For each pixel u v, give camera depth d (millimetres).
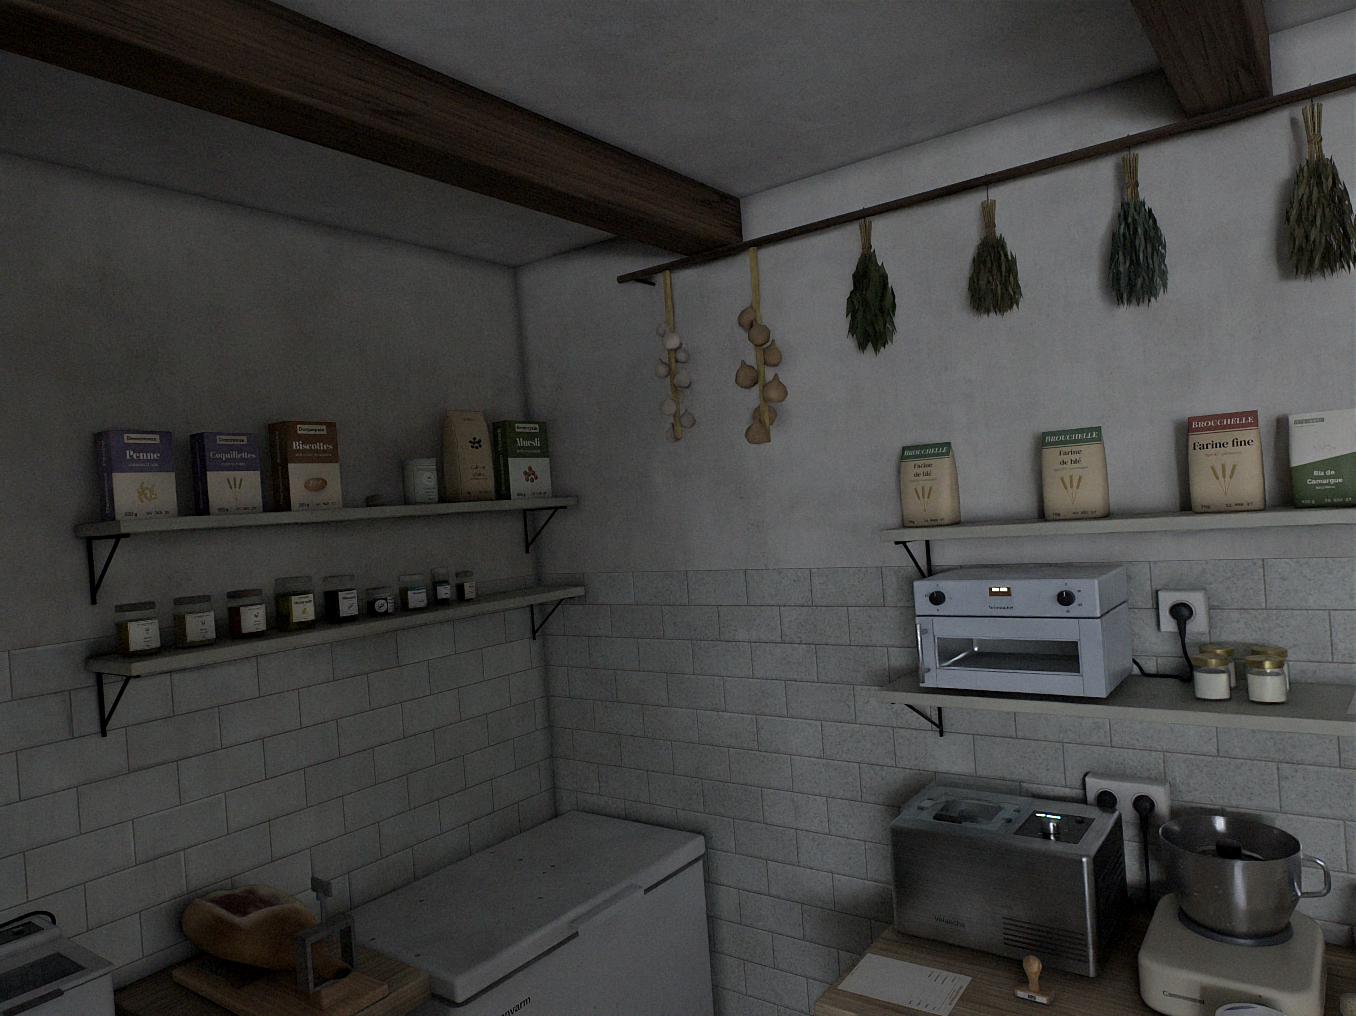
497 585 2830
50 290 1894
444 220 2450
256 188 2128
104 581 1944
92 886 1893
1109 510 1864
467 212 2401
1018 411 2045
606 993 2230
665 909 2432
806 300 2347
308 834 2282
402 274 2610
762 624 2472
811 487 2364
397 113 1564
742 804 2538
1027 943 1726
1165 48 1457
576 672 2891
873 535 2267
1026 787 2073
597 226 2152
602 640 2820
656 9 1490
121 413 1990
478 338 2825
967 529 1904
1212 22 1384
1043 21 1622
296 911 1908
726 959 2595
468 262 2811
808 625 2388
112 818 1931
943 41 1668
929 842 1833
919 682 1856
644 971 2349
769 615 2457
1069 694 1724
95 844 1902
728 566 2529
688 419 2483
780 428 2410
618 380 2733
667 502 2645
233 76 1336
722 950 2602
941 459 2018
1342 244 1609
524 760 2878
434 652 2623
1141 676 1902
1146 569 1905
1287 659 1766
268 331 2274
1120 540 1933
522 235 2631
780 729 2453
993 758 2115
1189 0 1313
